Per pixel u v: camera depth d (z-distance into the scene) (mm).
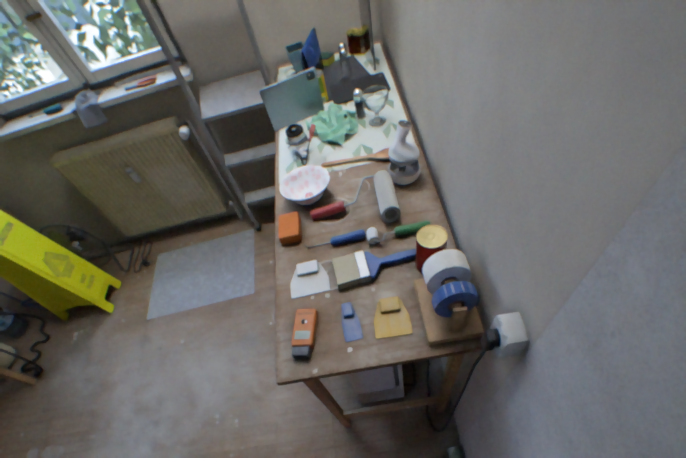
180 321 2000
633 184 290
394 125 1193
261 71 1432
